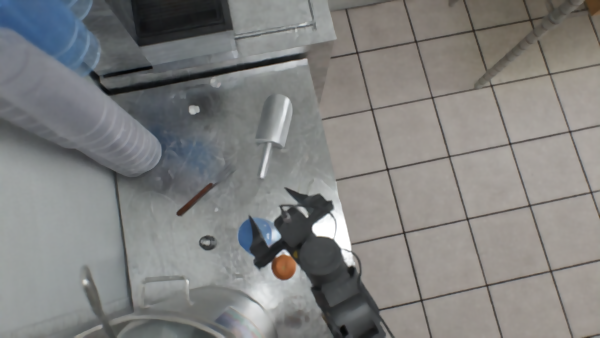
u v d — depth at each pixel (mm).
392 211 1964
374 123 2049
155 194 1100
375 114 2057
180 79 1166
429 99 2078
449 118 2059
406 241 1939
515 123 2060
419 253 1928
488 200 1982
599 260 1936
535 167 2018
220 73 1182
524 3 2192
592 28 2169
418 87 2089
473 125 2054
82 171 941
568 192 1996
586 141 2047
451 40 2142
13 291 630
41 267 713
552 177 2009
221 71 1171
